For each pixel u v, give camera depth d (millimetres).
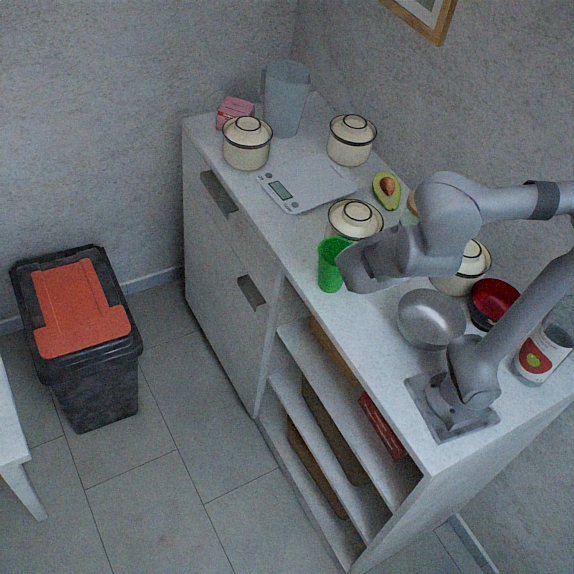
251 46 1678
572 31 952
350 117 1449
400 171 1478
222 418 1922
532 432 1237
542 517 1406
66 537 1621
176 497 1735
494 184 1213
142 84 1590
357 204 1235
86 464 1763
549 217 668
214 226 1566
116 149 1703
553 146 1057
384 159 1521
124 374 1637
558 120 1030
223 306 1726
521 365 1090
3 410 1320
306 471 1739
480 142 1210
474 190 654
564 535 1355
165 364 2025
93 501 1695
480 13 1104
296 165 1432
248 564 1640
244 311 1568
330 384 1366
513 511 1501
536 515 1424
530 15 1011
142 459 1796
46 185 1670
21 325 2023
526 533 1481
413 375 1098
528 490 1422
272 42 1704
